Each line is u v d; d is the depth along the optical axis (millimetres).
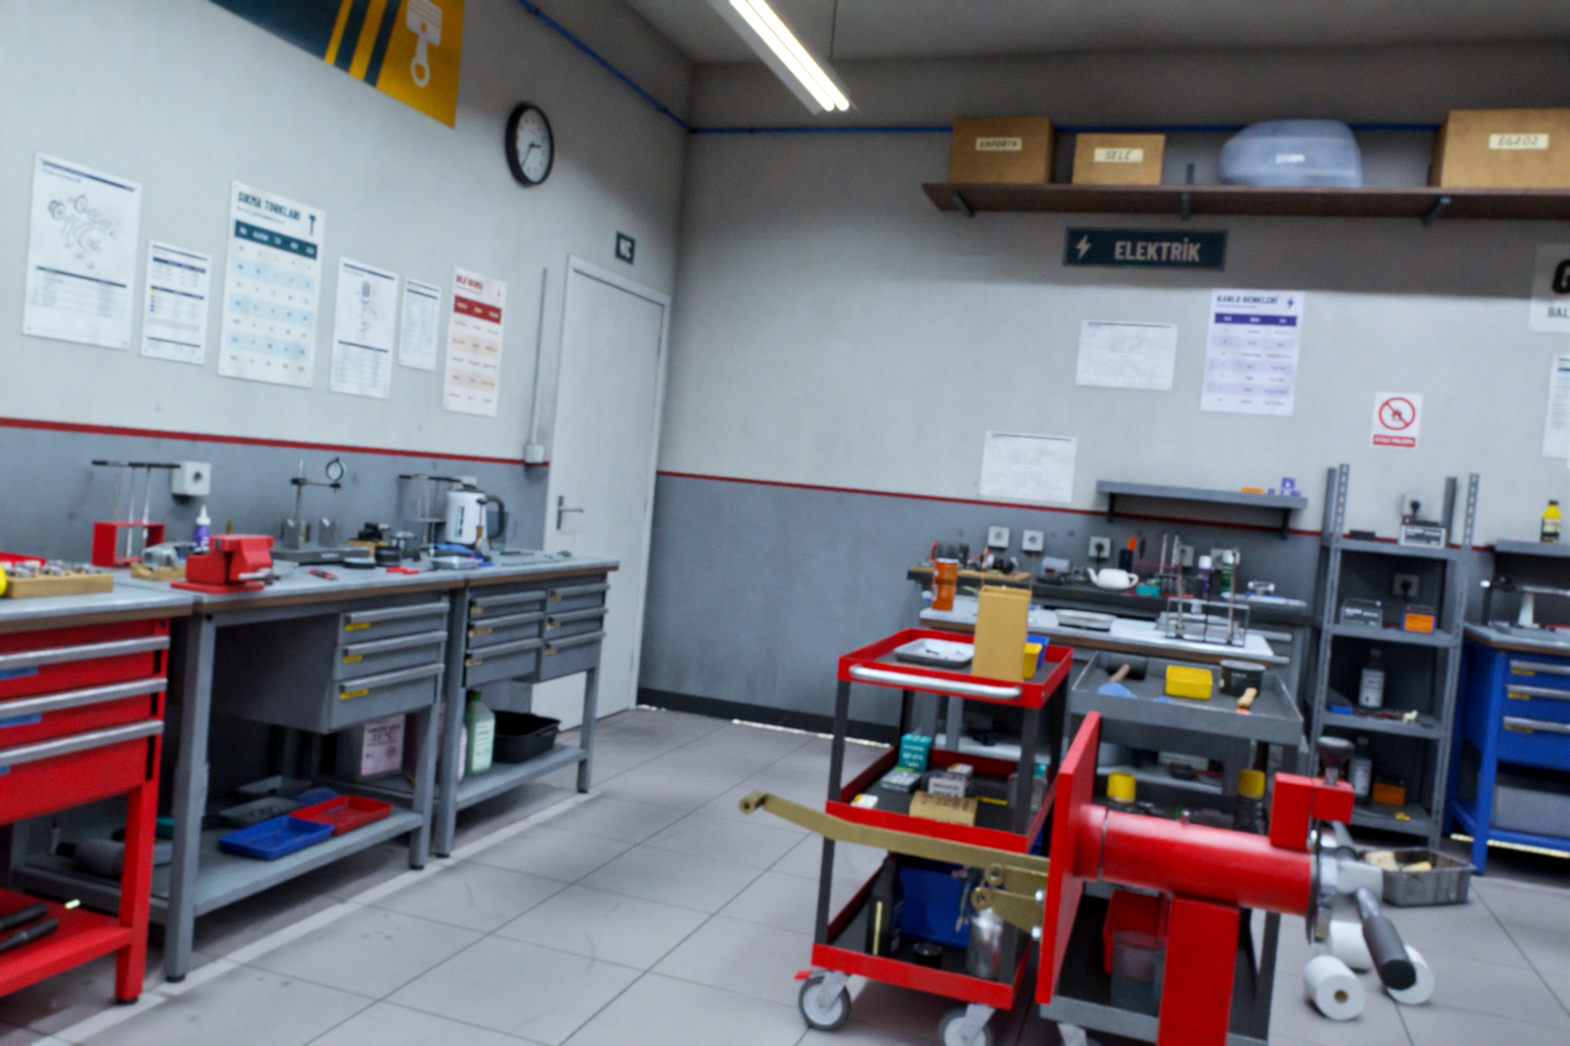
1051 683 2741
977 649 2636
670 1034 2676
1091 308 5543
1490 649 4590
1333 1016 3084
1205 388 5385
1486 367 5036
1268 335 5301
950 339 5751
